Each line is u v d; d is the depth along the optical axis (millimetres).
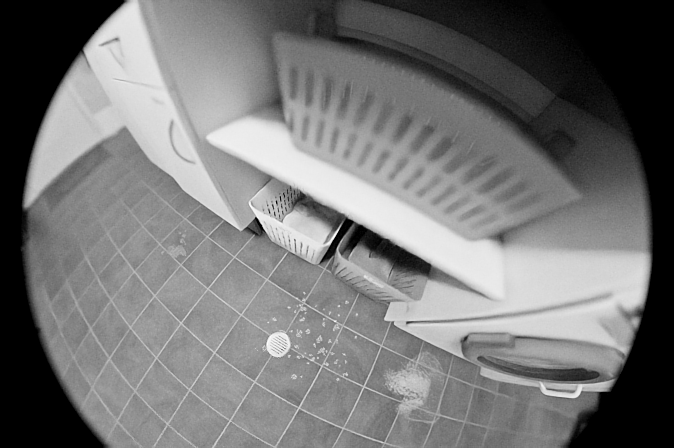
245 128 355
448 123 166
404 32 345
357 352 648
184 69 199
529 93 296
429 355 679
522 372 378
